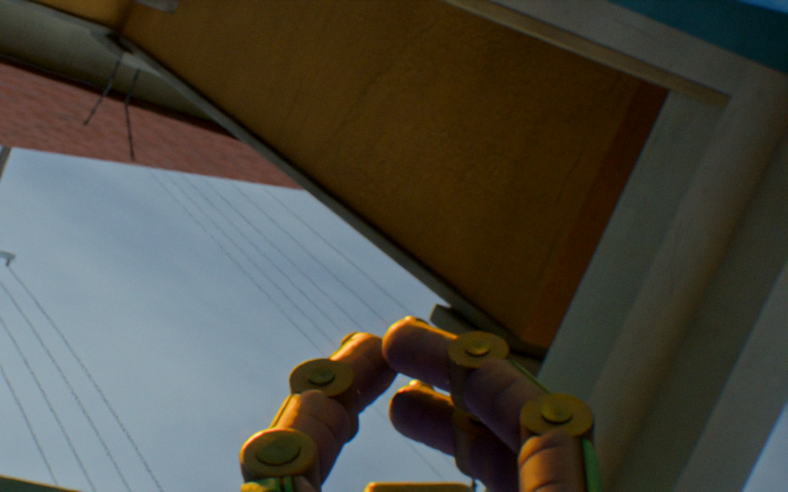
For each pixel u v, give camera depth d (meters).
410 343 0.247
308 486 0.226
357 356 0.256
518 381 0.230
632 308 3.587
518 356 4.139
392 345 0.249
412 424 0.254
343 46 5.684
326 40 5.838
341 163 5.419
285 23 6.255
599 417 3.664
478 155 4.595
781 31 3.463
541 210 4.201
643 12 3.329
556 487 0.206
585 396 3.646
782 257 3.442
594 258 3.768
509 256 4.278
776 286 3.441
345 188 5.335
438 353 0.243
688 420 3.566
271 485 0.226
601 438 3.688
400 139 5.071
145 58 7.718
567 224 4.072
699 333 3.617
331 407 0.245
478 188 4.541
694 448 3.523
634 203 3.687
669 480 3.567
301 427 0.239
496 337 0.243
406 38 5.240
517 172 4.363
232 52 6.708
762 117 3.526
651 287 3.585
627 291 3.616
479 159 4.583
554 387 3.766
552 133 4.259
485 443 0.242
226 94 6.629
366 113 5.353
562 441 0.215
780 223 3.478
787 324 3.489
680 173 3.564
